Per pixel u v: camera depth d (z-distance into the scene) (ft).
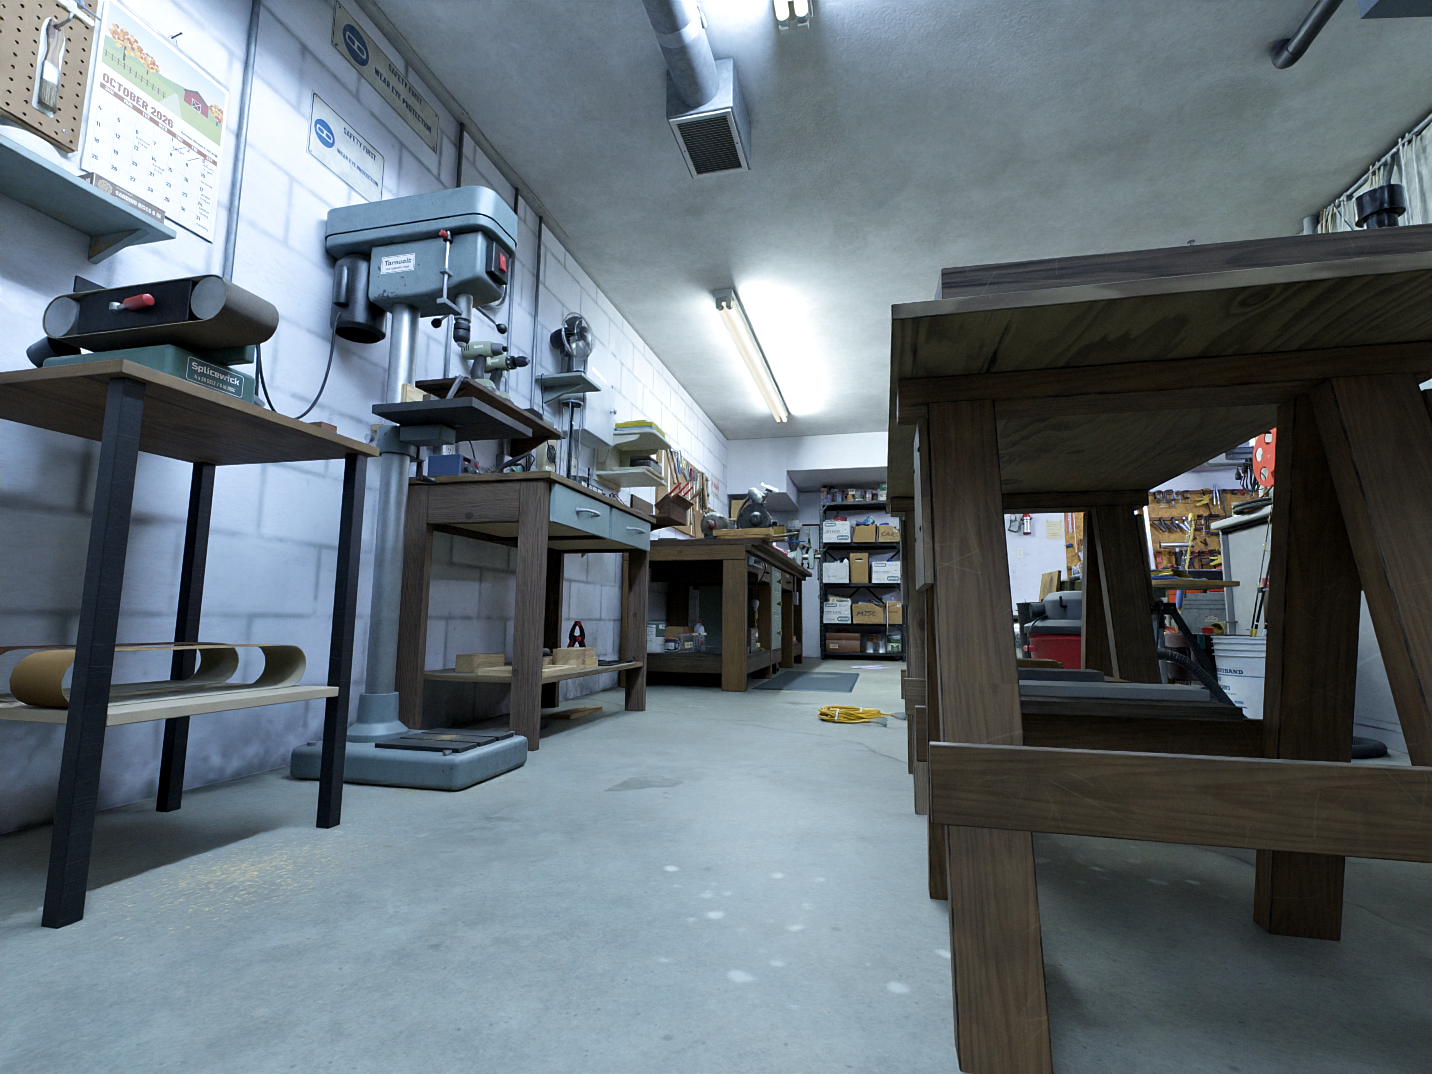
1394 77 7.802
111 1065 1.991
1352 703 2.752
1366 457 2.347
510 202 9.895
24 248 4.235
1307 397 2.665
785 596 19.939
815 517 26.505
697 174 8.678
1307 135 8.736
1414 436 2.336
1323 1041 2.170
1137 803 2.118
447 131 8.463
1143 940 2.855
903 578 5.328
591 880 3.447
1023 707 3.088
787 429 22.303
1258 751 2.948
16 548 4.167
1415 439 2.332
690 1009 2.311
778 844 4.037
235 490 5.590
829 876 3.536
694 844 4.020
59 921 2.853
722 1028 2.205
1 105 4.071
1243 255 2.134
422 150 7.987
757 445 23.436
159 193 5.019
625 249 11.595
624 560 13.726
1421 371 2.427
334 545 6.592
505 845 3.966
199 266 5.328
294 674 4.380
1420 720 2.079
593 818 4.525
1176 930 2.952
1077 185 9.778
